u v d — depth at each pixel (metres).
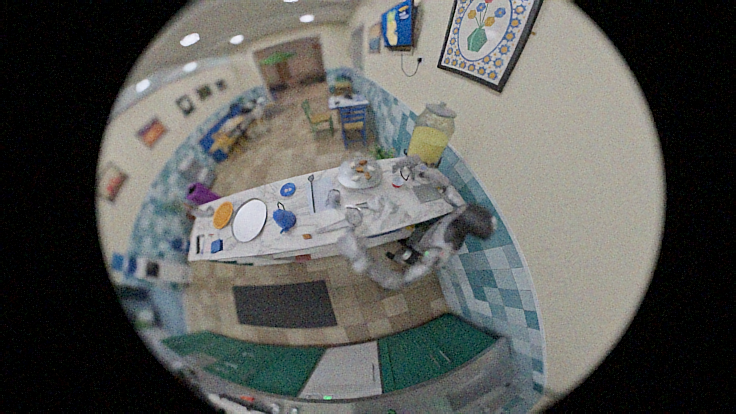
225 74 1.564
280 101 4.222
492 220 0.319
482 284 0.659
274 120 3.120
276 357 0.450
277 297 1.030
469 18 0.187
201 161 1.575
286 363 0.410
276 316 0.896
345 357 0.599
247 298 0.922
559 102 0.147
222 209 0.624
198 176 1.343
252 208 0.688
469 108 0.527
